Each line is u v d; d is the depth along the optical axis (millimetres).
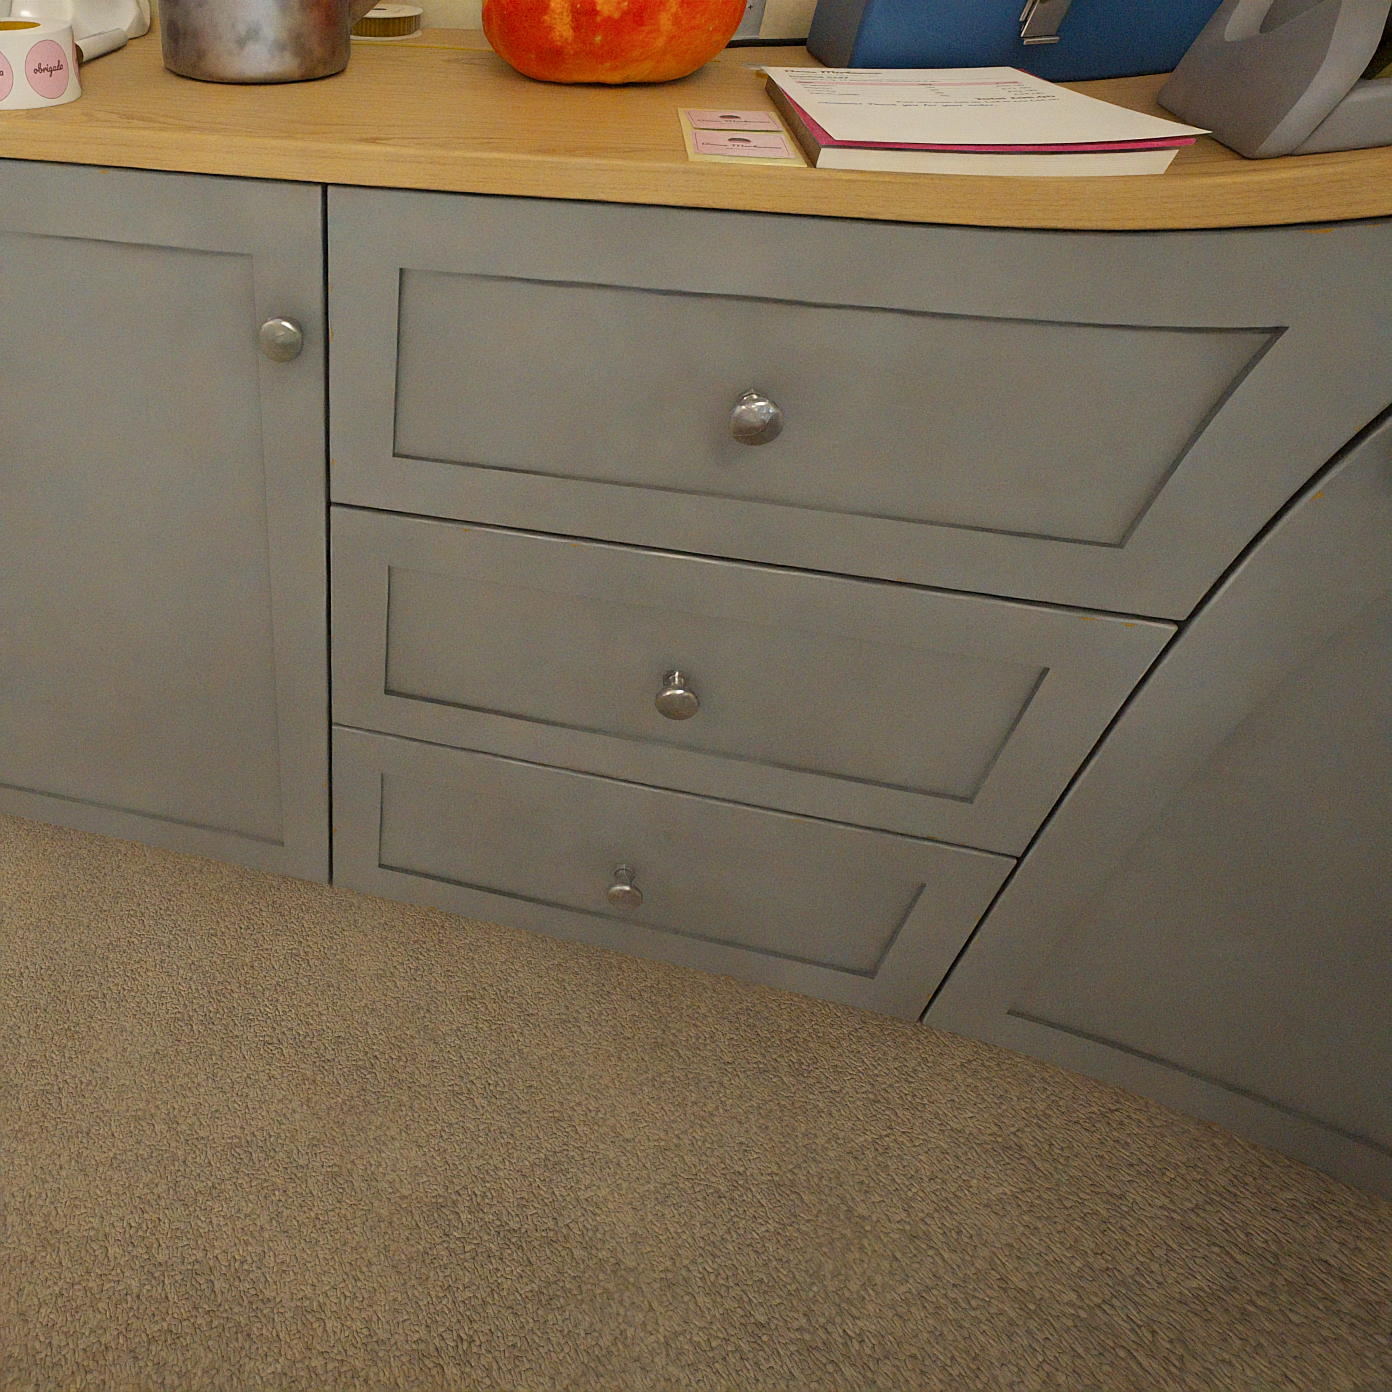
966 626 613
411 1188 819
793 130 554
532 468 632
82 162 582
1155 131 469
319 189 560
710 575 639
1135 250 479
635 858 817
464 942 1003
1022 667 625
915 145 476
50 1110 870
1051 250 486
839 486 588
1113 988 760
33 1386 731
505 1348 741
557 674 726
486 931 1013
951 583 599
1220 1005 741
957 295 508
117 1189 820
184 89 659
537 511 644
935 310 514
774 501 603
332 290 592
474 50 790
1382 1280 850
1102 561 569
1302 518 534
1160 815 663
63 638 843
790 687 679
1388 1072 734
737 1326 757
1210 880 683
